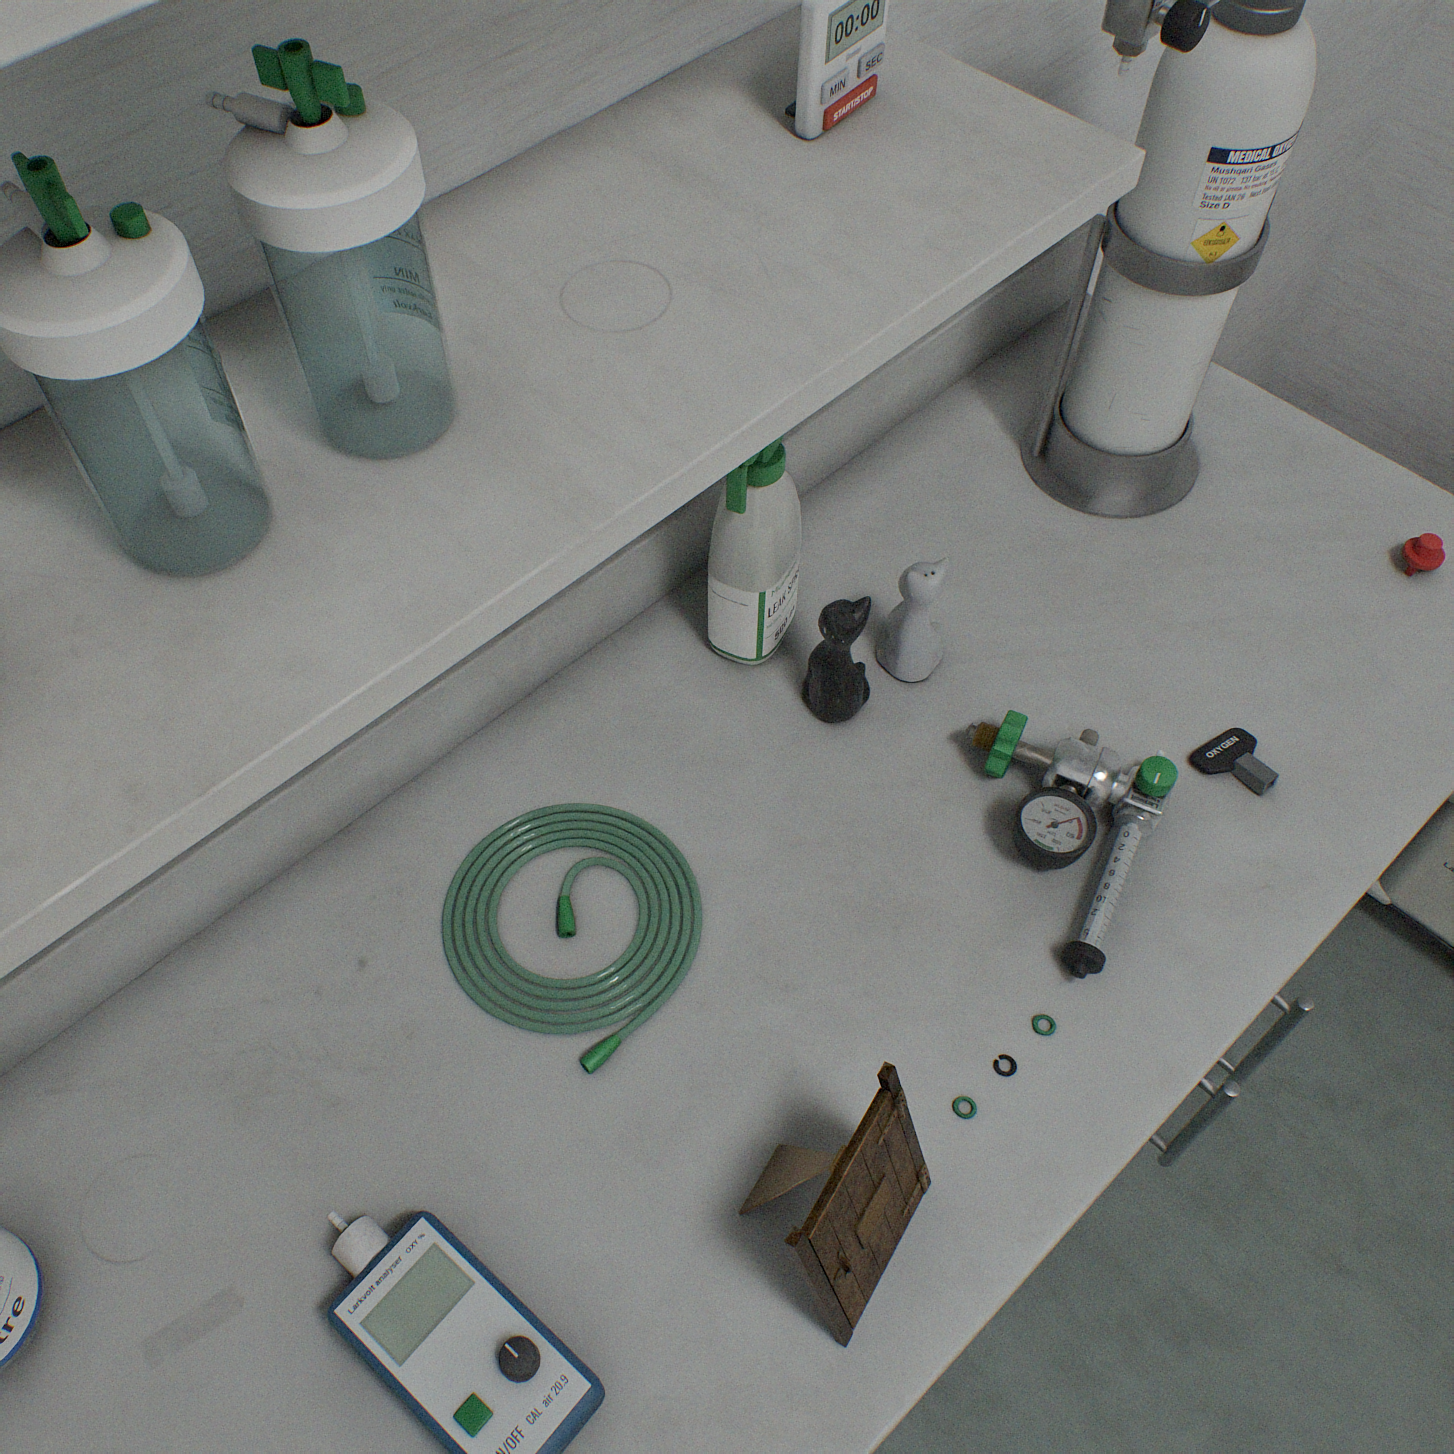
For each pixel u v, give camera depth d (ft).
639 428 1.961
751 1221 2.646
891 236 2.200
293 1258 2.634
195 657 1.739
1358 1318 5.162
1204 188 2.951
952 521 3.702
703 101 2.445
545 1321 2.553
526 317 2.112
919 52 2.517
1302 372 6.332
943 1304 2.549
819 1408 2.454
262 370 2.058
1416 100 5.246
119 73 1.811
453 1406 2.371
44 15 0.965
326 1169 2.731
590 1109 2.784
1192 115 2.852
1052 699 3.346
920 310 2.105
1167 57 2.877
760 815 3.178
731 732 3.319
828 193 2.273
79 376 1.502
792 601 3.394
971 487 3.774
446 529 1.857
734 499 2.947
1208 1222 5.386
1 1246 2.442
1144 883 3.045
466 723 3.279
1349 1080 5.699
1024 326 4.106
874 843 3.125
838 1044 2.848
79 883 1.557
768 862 3.105
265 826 2.970
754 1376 2.488
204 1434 2.459
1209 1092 3.146
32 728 1.682
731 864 3.105
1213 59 2.778
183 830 1.626
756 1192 2.639
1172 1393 5.035
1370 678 3.352
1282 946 2.947
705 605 3.558
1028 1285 5.272
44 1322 2.578
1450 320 5.652
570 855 3.132
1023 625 3.484
